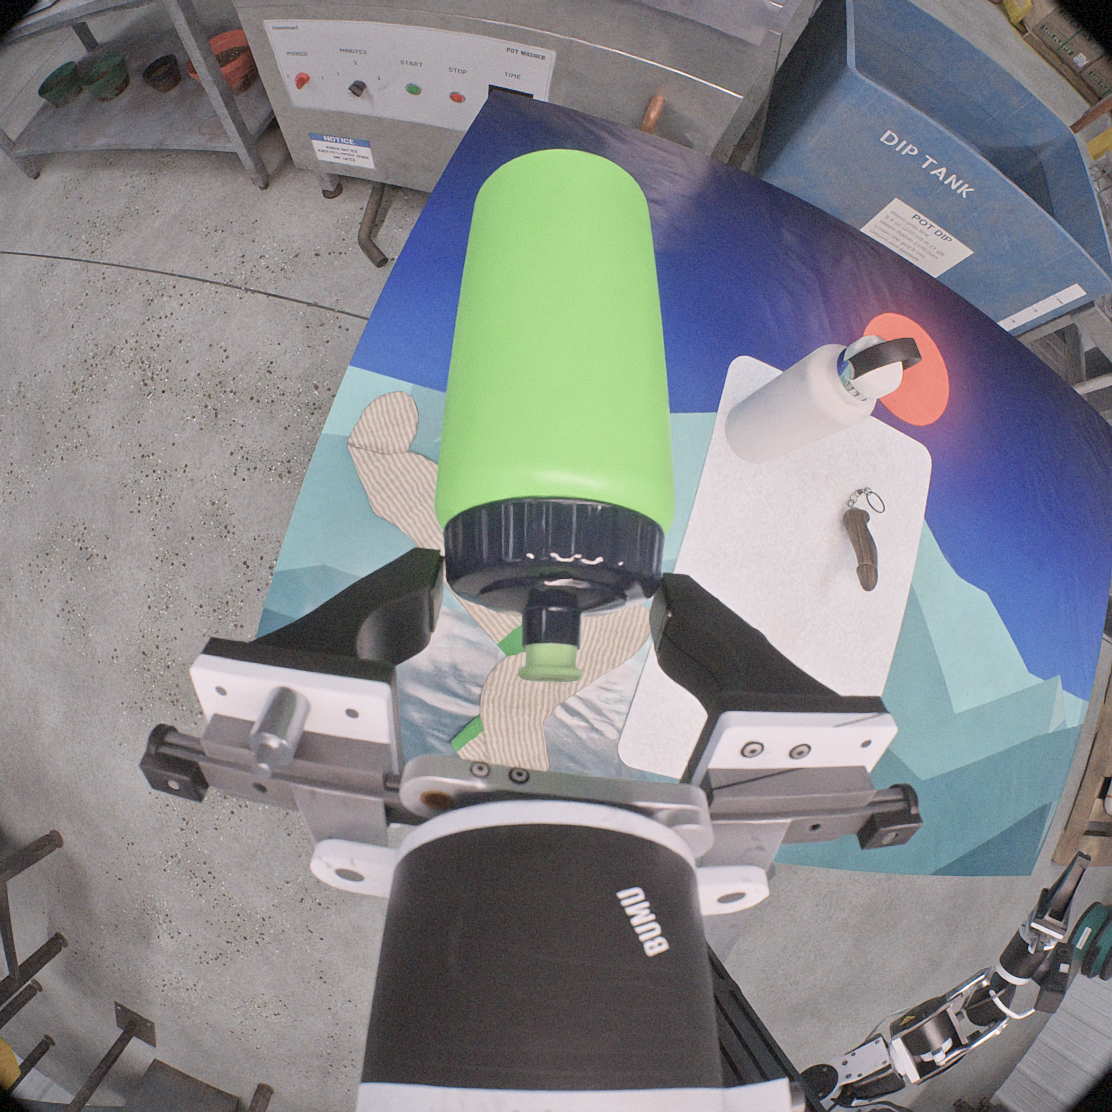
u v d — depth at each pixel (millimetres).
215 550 1285
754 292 656
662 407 174
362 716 110
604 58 688
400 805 110
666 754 620
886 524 660
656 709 620
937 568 672
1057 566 705
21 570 1208
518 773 96
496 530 153
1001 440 696
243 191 1313
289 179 1329
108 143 1054
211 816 1255
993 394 699
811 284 667
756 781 115
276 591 586
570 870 77
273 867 1267
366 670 113
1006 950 387
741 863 104
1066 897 348
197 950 1223
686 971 70
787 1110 53
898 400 674
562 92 793
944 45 665
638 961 67
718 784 114
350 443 590
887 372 395
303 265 1329
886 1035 1443
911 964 1456
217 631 1279
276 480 1307
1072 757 704
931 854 662
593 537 151
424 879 81
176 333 1285
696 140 821
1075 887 345
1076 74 1835
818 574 646
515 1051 54
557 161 187
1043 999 299
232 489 1294
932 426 680
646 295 182
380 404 600
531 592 160
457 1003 61
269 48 730
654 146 652
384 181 1189
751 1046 443
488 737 590
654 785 99
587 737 615
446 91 842
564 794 95
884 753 655
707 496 634
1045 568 700
